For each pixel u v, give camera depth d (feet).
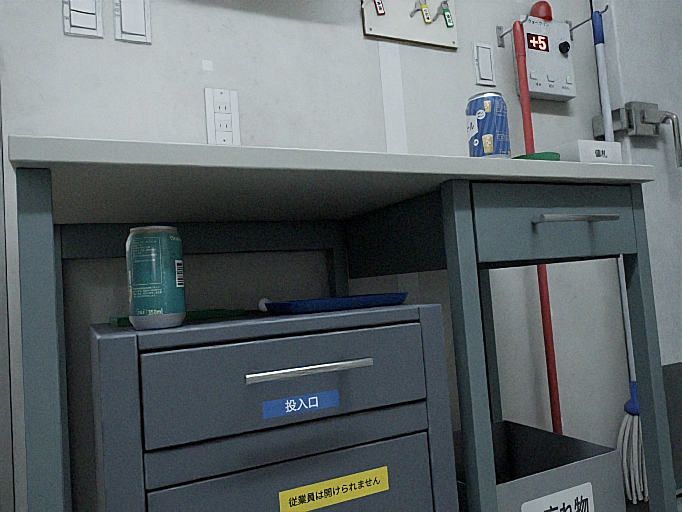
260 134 3.905
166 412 1.969
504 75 4.991
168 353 1.991
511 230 2.782
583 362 5.097
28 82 3.288
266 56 3.981
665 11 5.695
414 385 2.433
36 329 1.832
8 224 3.176
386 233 3.433
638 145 5.306
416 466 2.422
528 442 3.956
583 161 3.133
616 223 3.134
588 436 5.038
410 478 2.403
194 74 3.736
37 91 3.305
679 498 5.122
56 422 1.833
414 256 3.160
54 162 1.835
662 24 5.652
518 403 4.713
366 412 2.335
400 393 2.398
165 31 3.676
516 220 2.803
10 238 3.174
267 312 3.051
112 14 3.536
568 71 5.160
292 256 3.927
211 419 2.036
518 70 4.773
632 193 3.229
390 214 3.381
